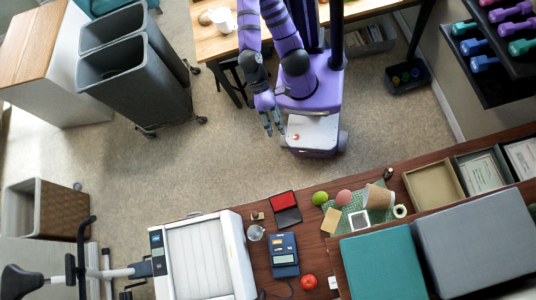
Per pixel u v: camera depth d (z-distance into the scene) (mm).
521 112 1308
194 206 2236
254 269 1259
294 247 1221
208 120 2454
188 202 2257
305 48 1360
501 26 1016
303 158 2190
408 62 2159
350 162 2110
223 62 2054
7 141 2908
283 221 1300
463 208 601
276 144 2267
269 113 2363
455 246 580
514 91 1193
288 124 2026
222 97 2499
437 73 2038
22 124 2937
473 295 624
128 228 2286
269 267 1250
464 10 1511
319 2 1689
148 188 2364
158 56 1911
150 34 1853
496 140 1220
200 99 2538
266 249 1278
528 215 566
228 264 1127
